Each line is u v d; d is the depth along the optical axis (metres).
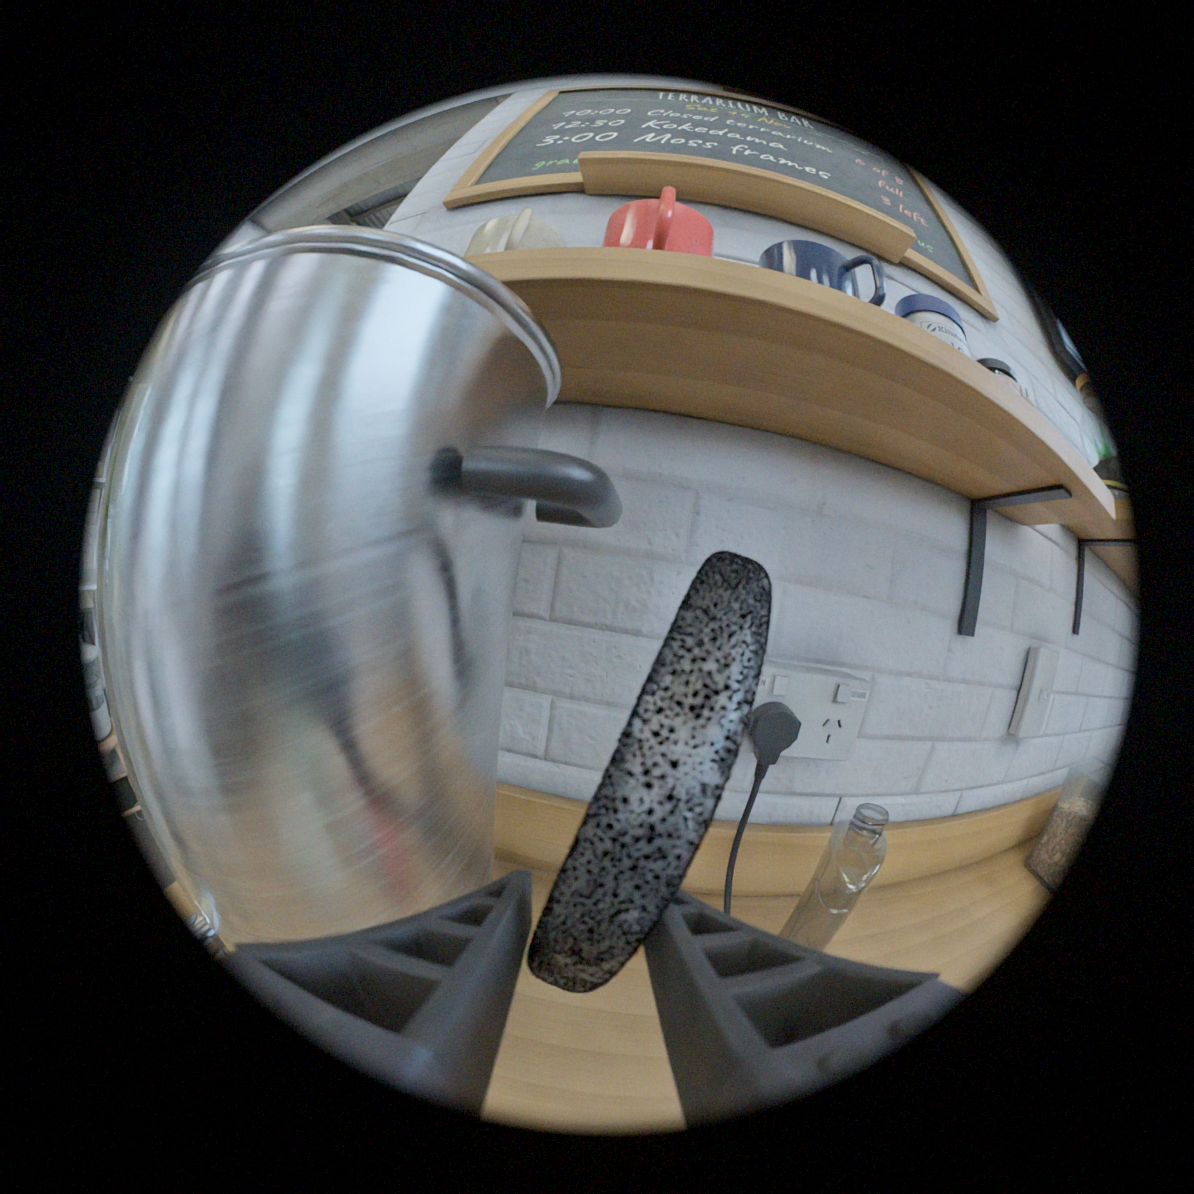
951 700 0.327
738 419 0.312
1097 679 0.277
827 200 0.220
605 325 0.201
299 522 0.072
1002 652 0.314
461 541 0.113
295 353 0.059
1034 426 0.130
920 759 0.336
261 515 0.065
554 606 0.360
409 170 0.544
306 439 0.068
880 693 0.336
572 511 0.165
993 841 0.305
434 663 0.111
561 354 0.245
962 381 0.138
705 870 0.344
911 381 0.167
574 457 0.101
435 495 0.100
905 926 0.244
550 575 0.359
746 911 0.319
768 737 0.286
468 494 0.111
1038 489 0.190
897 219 0.249
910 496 0.317
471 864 0.143
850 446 0.300
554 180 0.291
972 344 0.279
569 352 0.241
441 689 0.115
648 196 0.307
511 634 0.365
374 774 0.095
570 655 0.362
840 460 0.323
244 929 0.058
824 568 0.332
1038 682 0.280
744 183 0.242
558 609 0.359
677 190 0.283
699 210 0.304
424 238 0.337
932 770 0.334
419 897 0.110
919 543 0.322
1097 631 0.275
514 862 0.365
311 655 0.078
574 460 0.100
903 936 0.229
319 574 0.077
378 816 0.096
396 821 0.102
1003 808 0.307
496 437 0.118
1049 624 0.298
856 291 0.182
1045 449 0.135
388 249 0.064
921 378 0.159
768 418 0.294
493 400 0.111
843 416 0.249
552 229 0.212
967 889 0.261
